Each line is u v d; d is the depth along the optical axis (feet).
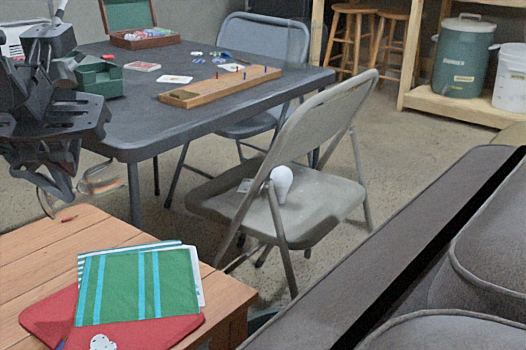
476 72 11.003
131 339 2.326
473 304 1.349
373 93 12.913
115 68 4.228
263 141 9.829
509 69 10.239
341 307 1.684
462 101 11.101
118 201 7.561
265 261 6.341
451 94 11.265
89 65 4.325
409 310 1.646
